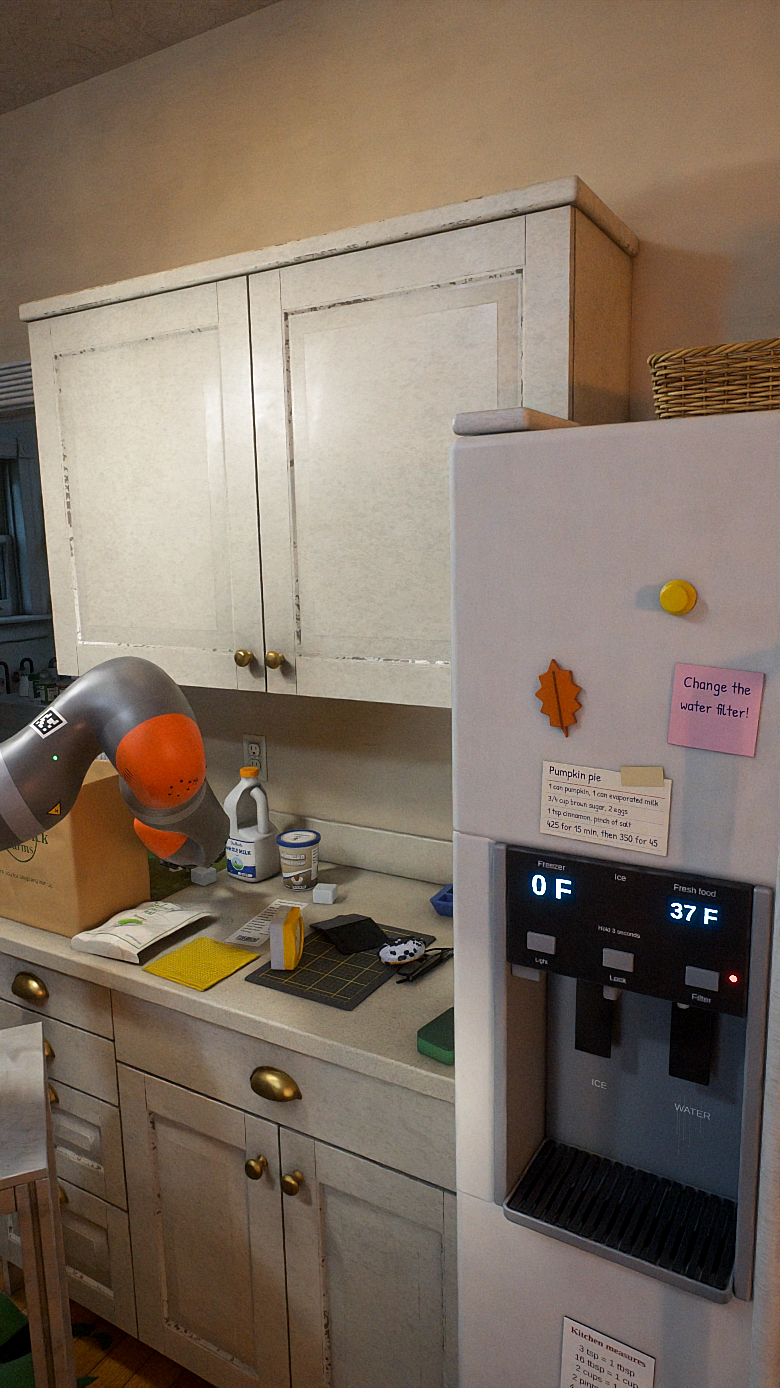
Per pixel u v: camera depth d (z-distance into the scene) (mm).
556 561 851
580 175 1572
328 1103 1383
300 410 1573
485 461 872
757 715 778
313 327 1531
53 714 1219
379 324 1464
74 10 1832
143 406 1753
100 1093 1675
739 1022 947
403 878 1970
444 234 1382
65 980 1675
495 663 901
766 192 1431
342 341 1504
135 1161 1653
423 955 1571
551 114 1581
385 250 1437
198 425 1690
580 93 1551
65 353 1841
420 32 1679
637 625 821
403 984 1501
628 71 1507
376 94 1743
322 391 1539
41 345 1870
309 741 2078
